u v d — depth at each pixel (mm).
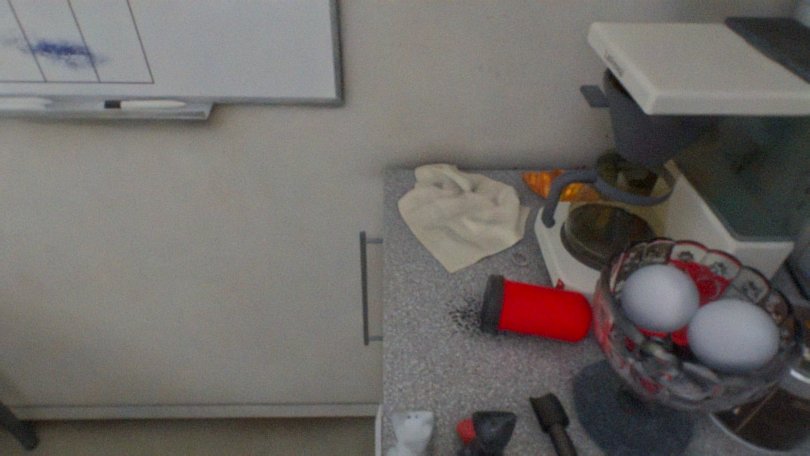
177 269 1095
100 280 1113
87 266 1083
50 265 1079
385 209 828
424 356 614
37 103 790
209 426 1480
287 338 1264
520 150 914
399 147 904
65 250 1051
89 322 1207
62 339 1247
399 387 582
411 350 620
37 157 901
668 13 759
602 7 752
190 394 1424
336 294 1160
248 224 1015
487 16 757
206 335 1249
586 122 879
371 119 866
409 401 569
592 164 937
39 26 739
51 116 779
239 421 1493
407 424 440
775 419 500
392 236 778
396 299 682
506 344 630
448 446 531
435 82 824
